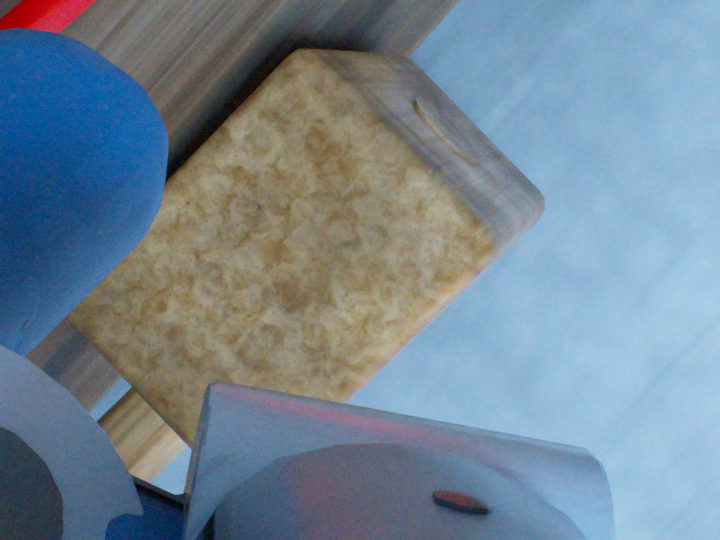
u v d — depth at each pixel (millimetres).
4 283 121
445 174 336
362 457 65
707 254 507
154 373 340
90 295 341
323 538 54
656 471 510
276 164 330
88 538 68
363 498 58
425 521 55
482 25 513
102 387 494
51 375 412
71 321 344
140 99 131
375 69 371
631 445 510
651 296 509
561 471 73
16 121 124
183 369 339
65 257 125
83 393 473
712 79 507
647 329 509
